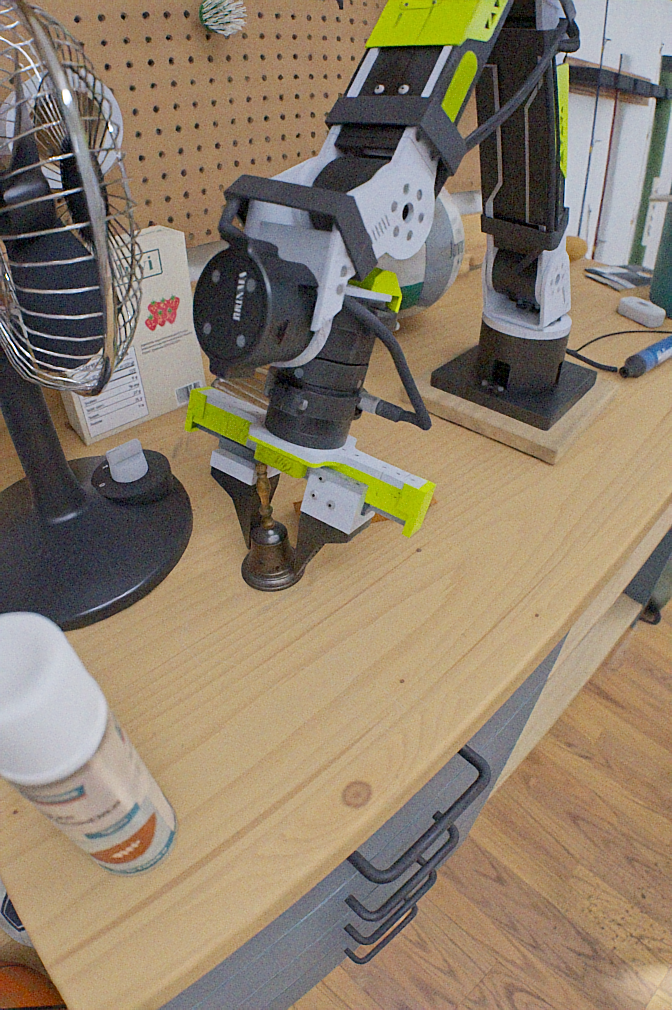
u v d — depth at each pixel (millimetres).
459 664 361
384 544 450
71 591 391
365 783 301
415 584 416
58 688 171
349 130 304
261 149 653
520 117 387
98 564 406
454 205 654
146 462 474
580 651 1267
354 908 448
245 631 387
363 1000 804
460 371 605
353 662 365
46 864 260
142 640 382
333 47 635
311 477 363
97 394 349
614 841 994
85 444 578
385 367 690
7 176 218
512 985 803
